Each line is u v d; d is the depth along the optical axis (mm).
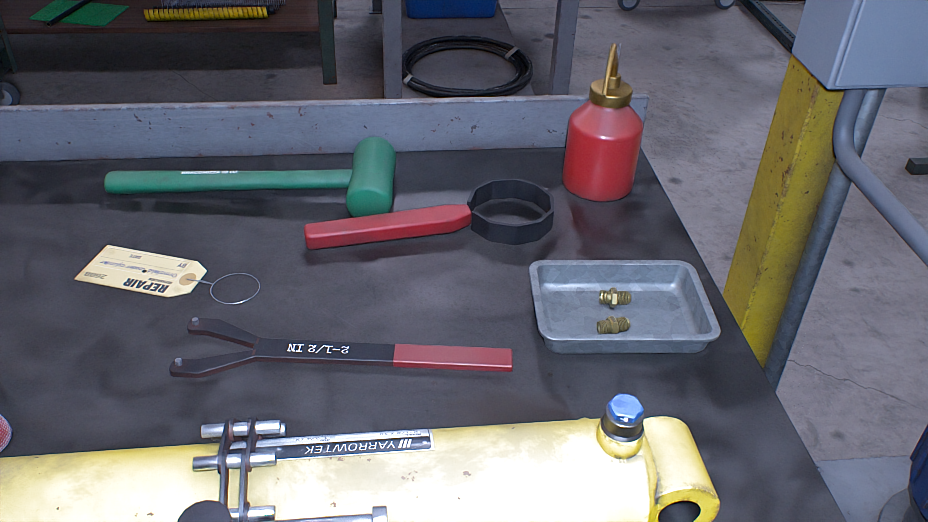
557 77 2461
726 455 723
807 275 1163
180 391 760
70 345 802
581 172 1007
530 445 508
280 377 778
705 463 715
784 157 1102
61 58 3246
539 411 755
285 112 1048
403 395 765
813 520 675
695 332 836
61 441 713
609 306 866
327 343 805
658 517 527
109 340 809
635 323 847
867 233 2505
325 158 1081
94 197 996
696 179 2712
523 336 831
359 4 3776
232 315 842
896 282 2326
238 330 815
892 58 893
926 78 912
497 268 915
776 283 1203
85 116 1023
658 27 3677
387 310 855
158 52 3318
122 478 481
